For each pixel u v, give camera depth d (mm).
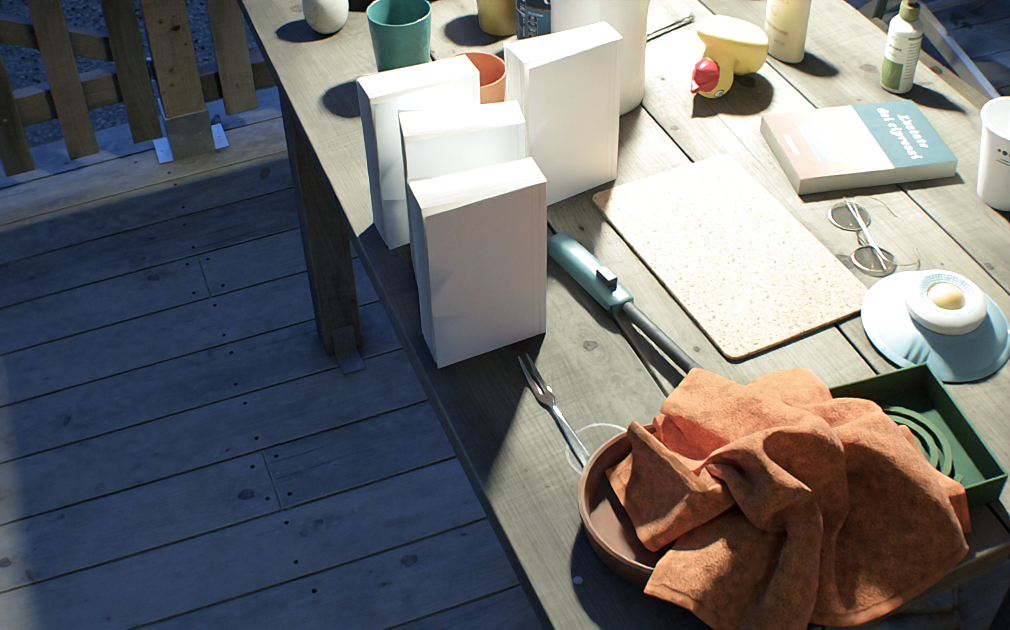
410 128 1088
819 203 1279
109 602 1787
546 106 1203
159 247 2426
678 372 1097
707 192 1288
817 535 894
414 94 1135
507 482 1006
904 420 1029
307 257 2073
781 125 1351
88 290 2332
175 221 2489
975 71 2488
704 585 879
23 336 2235
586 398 1075
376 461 1998
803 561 880
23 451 2018
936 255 1212
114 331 2243
